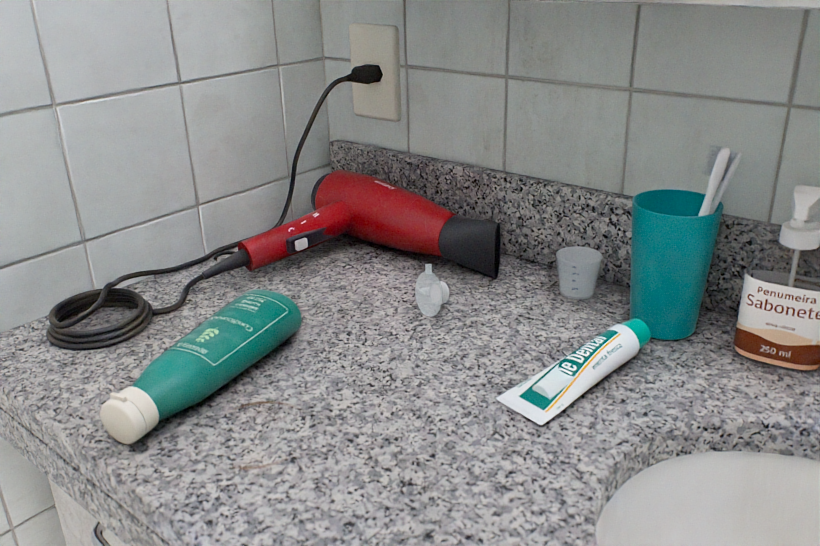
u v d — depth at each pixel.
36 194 0.786
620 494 0.584
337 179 0.961
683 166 0.761
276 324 0.695
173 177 0.907
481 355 0.700
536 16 0.813
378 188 0.925
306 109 1.044
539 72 0.833
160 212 0.905
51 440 0.626
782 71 0.673
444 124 0.945
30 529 0.875
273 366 0.693
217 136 0.942
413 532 0.493
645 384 0.648
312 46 1.025
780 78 0.676
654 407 0.616
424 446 0.577
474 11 0.862
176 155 0.903
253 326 0.679
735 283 0.743
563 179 0.858
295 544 0.486
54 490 0.842
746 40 0.684
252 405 0.635
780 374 0.656
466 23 0.874
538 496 0.522
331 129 1.083
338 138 1.079
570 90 0.816
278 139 1.019
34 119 0.766
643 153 0.785
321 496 0.528
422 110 0.961
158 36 0.848
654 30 0.736
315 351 0.716
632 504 0.598
